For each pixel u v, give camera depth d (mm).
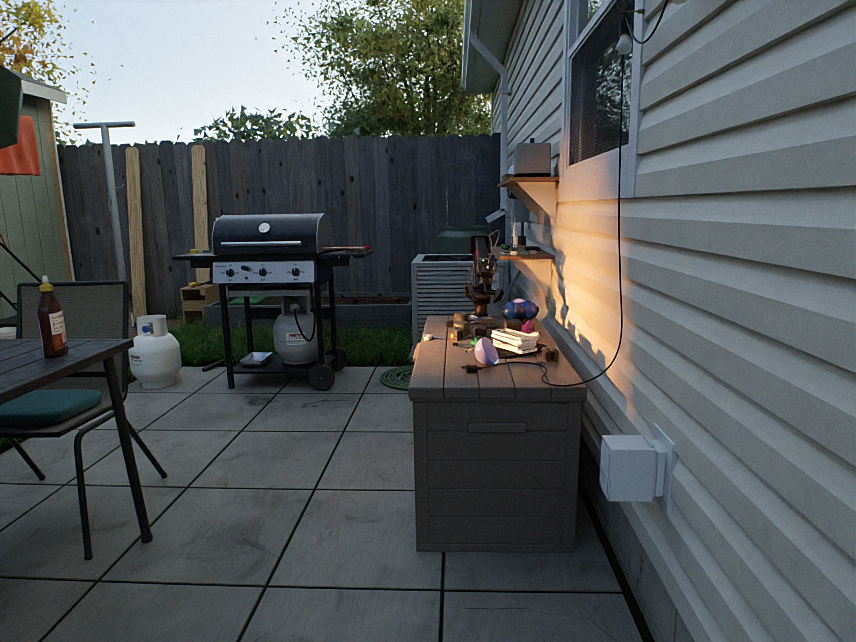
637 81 1472
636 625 1496
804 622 776
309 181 5587
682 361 1225
